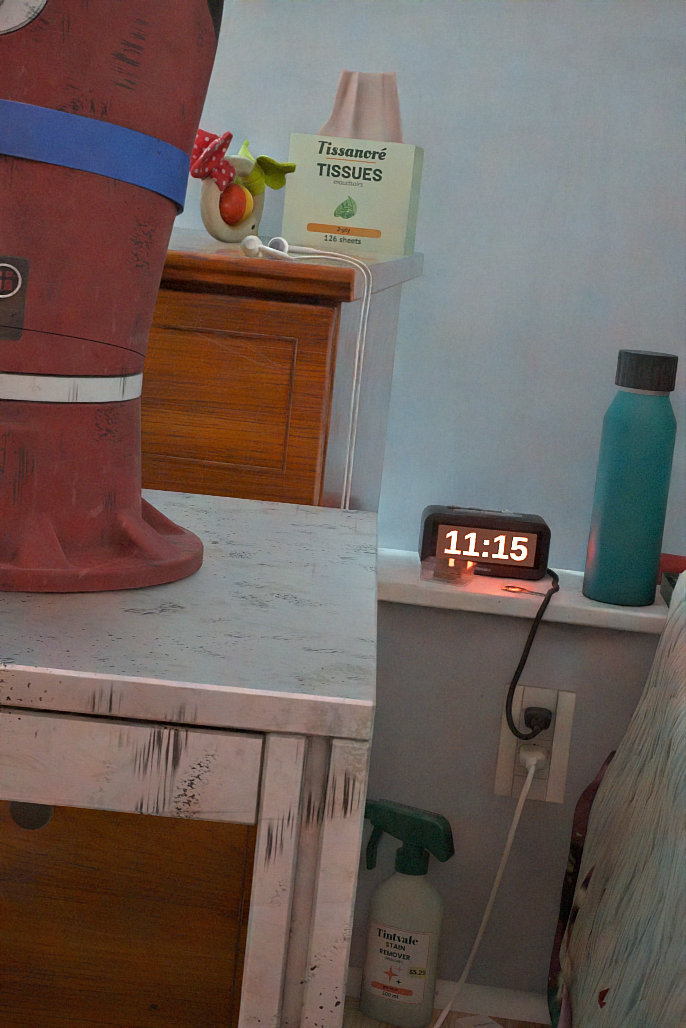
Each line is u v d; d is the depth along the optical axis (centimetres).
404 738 196.9
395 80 184.7
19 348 88.9
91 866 145.0
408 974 191.8
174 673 75.7
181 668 76.6
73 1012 146.9
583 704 194.2
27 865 145.6
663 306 204.2
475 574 200.8
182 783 75.3
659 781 138.0
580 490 208.1
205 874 144.1
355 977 199.8
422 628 195.0
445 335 207.3
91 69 89.6
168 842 144.1
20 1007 147.4
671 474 206.7
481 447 208.6
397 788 197.7
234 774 75.2
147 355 138.9
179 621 84.6
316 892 75.7
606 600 192.5
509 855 197.4
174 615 85.7
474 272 206.0
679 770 125.1
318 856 75.5
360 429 162.7
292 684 75.8
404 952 191.6
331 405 139.8
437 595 192.2
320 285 136.2
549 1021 197.3
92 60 89.7
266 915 75.8
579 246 204.3
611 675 193.5
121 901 145.2
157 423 139.5
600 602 193.2
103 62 89.9
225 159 161.2
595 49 201.2
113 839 144.5
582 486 208.0
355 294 137.4
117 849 144.6
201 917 144.6
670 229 203.0
